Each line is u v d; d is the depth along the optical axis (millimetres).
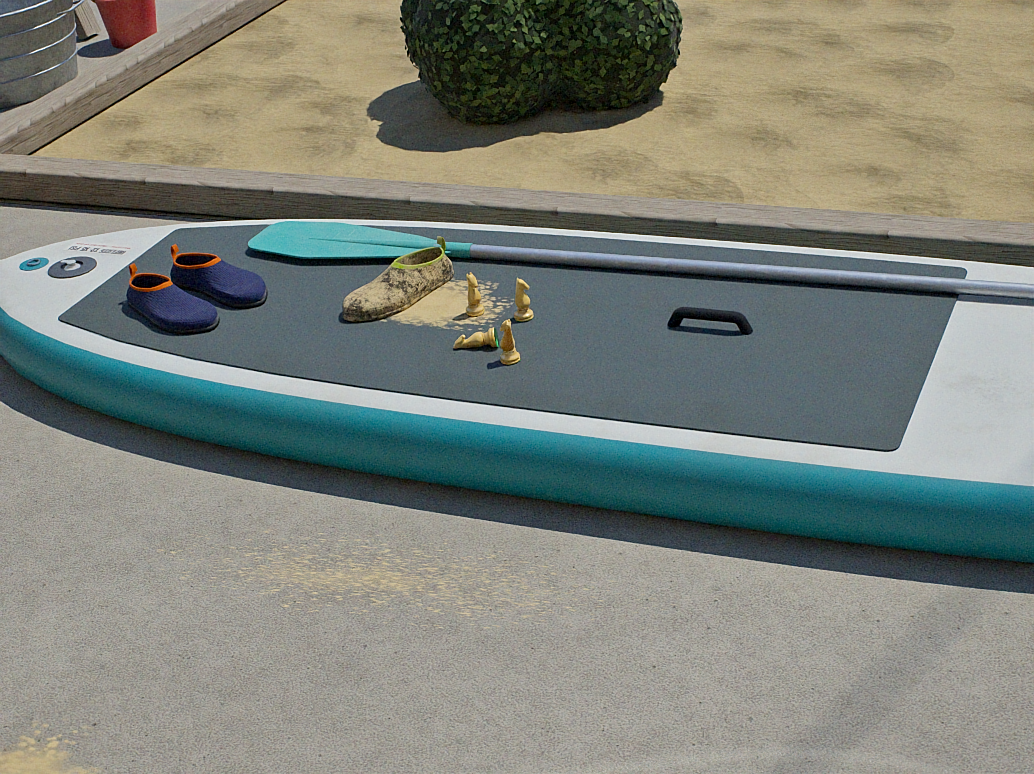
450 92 4344
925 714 2245
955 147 3989
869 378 2746
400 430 2815
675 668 2382
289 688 2429
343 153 4366
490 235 3414
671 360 2868
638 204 3644
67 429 3187
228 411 2963
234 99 4849
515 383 2851
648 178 4008
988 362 2763
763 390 2746
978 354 2790
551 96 4430
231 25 5430
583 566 2625
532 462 2721
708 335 2935
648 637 2451
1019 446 2529
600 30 4270
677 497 2636
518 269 3256
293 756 2297
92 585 2713
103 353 3131
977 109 4193
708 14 5121
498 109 4349
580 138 4290
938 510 2479
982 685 2285
